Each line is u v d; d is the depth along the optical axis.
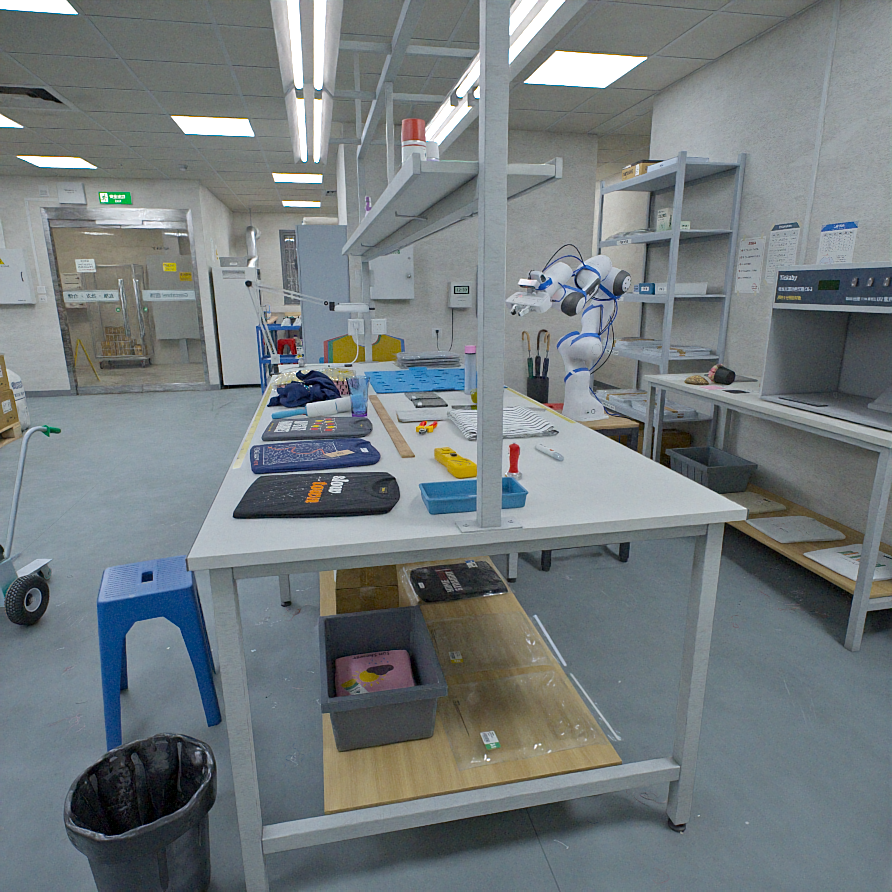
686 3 2.888
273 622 2.471
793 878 1.390
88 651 2.283
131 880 1.212
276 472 1.545
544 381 5.607
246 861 1.276
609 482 1.446
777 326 2.649
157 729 1.876
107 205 7.324
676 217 3.426
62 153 5.962
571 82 3.983
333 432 1.901
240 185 7.897
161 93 4.155
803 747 1.783
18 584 2.396
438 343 5.530
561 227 5.488
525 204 5.373
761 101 3.286
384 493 1.358
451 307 5.353
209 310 7.846
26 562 3.032
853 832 1.505
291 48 1.807
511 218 5.380
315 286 5.214
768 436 3.386
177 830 1.209
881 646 2.275
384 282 5.152
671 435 4.011
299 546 1.102
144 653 2.267
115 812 1.355
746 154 3.415
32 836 1.512
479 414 1.130
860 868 1.412
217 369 8.048
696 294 3.675
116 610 1.722
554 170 1.066
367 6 2.893
